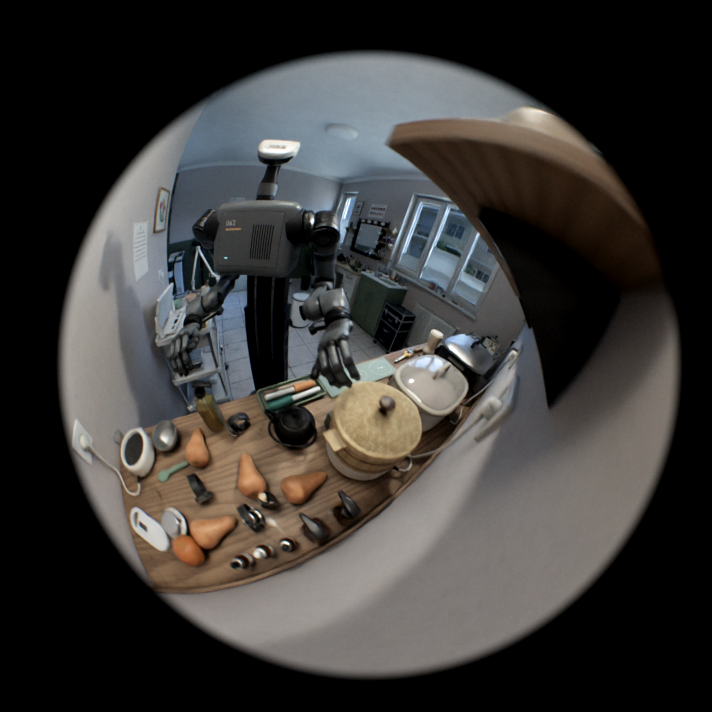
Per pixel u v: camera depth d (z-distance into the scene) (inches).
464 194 3.40
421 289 92.75
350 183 103.35
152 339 20.26
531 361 10.20
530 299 3.61
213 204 60.16
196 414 14.48
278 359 35.05
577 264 2.09
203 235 12.60
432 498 6.91
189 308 13.43
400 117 18.99
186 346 10.56
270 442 16.38
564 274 2.54
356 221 112.25
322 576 4.08
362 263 119.91
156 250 16.05
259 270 17.33
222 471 11.84
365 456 11.93
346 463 13.77
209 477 10.68
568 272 2.41
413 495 10.38
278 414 16.15
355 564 4.30
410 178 70.05
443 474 9.46
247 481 10.64
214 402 13.32
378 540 5.95
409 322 88.99
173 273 61.84
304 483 12.73
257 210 12.56
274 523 10.44
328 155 57.48
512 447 4.42
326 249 19.80
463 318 79.80
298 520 11.48
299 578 4.44
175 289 73.16
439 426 25.12
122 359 8.89
